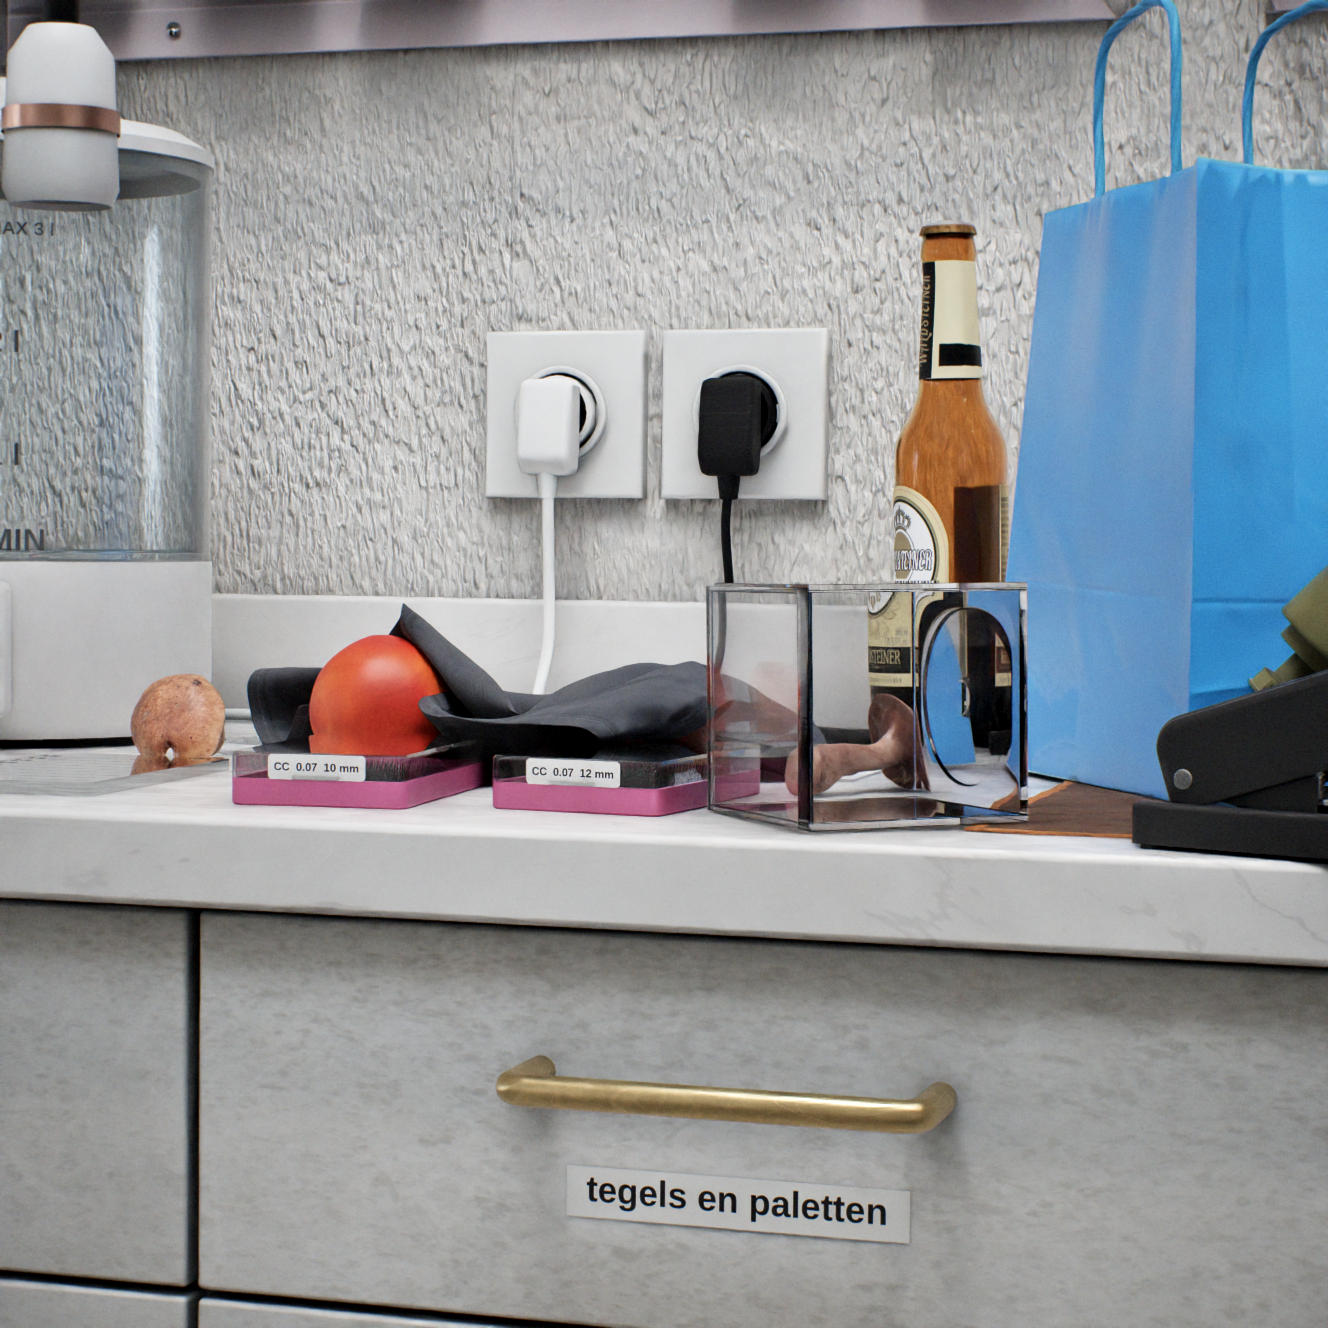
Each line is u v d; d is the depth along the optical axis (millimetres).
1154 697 1019
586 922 898
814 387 1373
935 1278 881
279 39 1450
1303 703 838
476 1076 922
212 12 1461
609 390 1403
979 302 1358
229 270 1470
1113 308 1073
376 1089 932
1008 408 1356
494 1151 921
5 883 957
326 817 935
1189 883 843
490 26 1417
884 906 870
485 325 1431
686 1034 901
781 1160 894
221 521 1477
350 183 1449
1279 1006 847
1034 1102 870
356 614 1440
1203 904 842
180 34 1466
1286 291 1013
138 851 942
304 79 1454
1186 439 994
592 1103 872
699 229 1397
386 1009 930
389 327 1446
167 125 1477
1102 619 1067
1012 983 870
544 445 1381
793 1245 893
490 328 1430
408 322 1442
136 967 956
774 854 879
